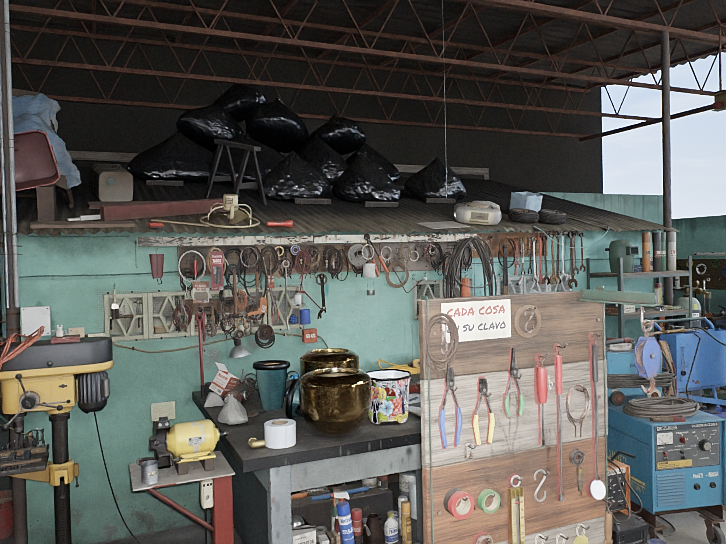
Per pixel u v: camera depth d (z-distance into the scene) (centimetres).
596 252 579.1
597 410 163.8
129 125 842.5
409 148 1016.3
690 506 376.8
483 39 872.4
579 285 571.2
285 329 458.1
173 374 426.1
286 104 931.4
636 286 600.0
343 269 473.9
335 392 301.4
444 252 510.0
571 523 162.6
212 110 631.1
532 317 156.8
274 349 454.8
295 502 332.4
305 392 308.2
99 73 826.8
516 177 1103.7
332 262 470.2
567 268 565.3
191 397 431.1
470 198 679.4
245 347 433.5
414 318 501.7
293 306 461.5
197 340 432.4
